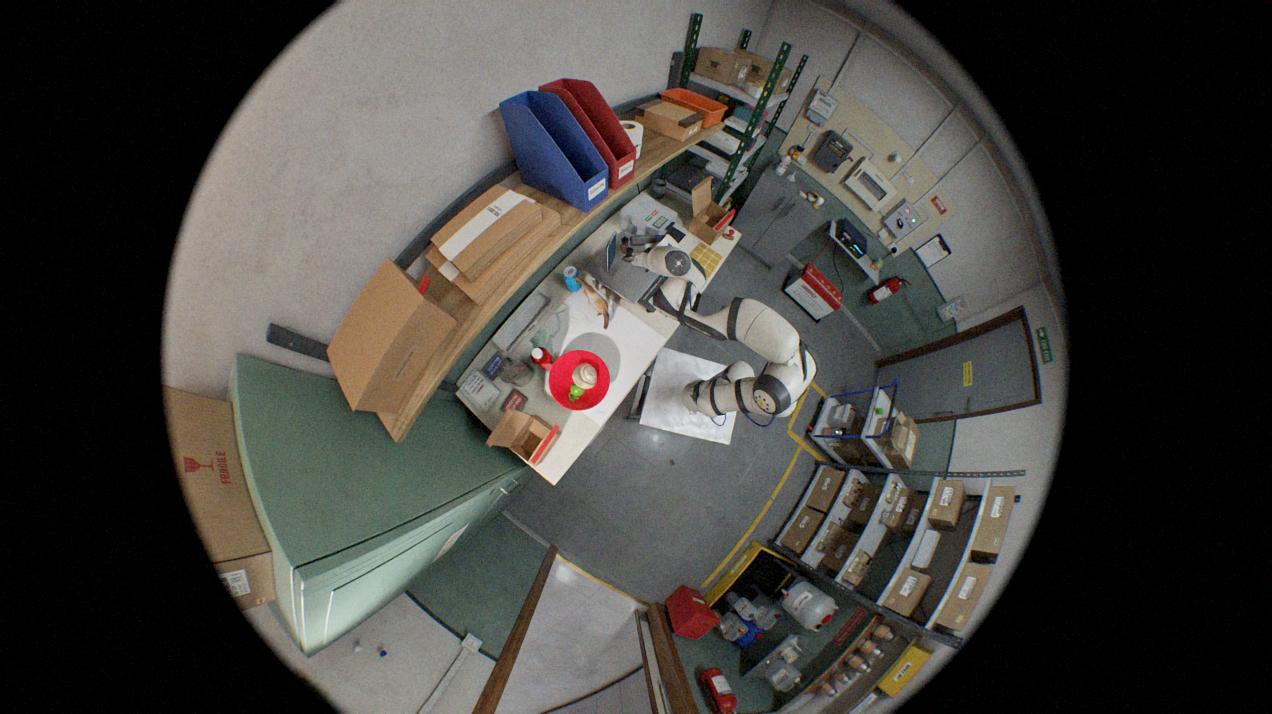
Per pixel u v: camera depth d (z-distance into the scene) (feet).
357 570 0.514
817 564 3.658
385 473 1.173
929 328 4.132
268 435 0.410
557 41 0.909
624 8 0.777
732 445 6.003
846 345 6.861
